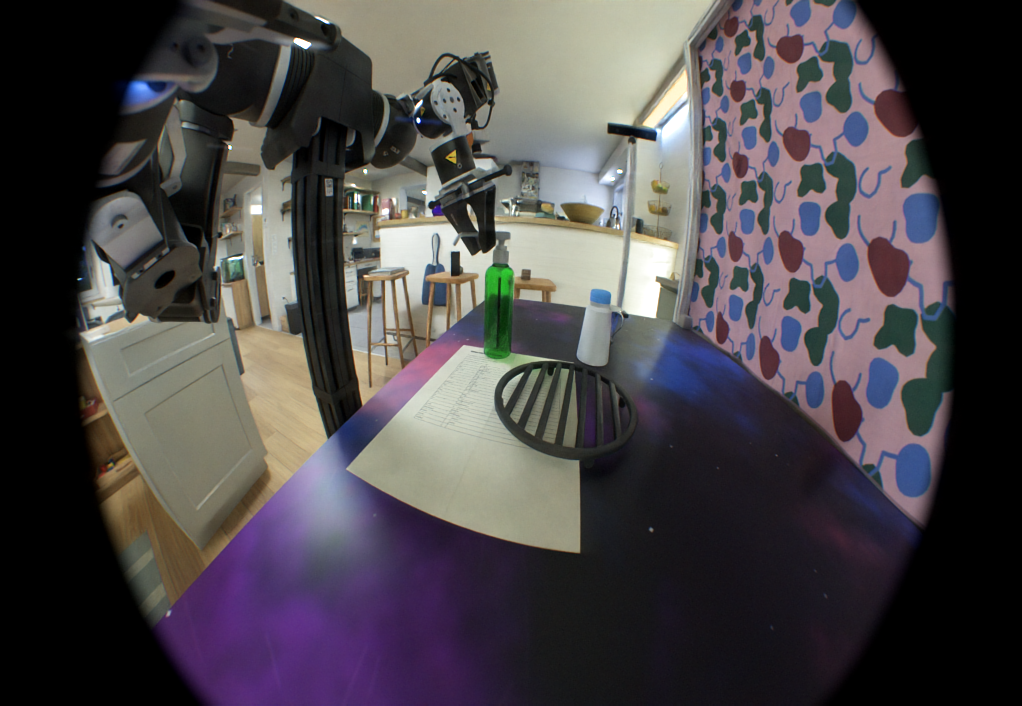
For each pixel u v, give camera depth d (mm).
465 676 64
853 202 118
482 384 326
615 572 116
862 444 102
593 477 193
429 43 1008
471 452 214
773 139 265
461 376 340
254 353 1848
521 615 96
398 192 4192
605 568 120
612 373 379
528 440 210
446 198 328
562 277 1854
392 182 4155
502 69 1352
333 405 291
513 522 154
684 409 285
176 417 300
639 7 614
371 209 4088
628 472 196
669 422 261
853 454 113
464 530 144
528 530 148
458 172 280
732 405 285
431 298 1570
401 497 158
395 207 1979
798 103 169
